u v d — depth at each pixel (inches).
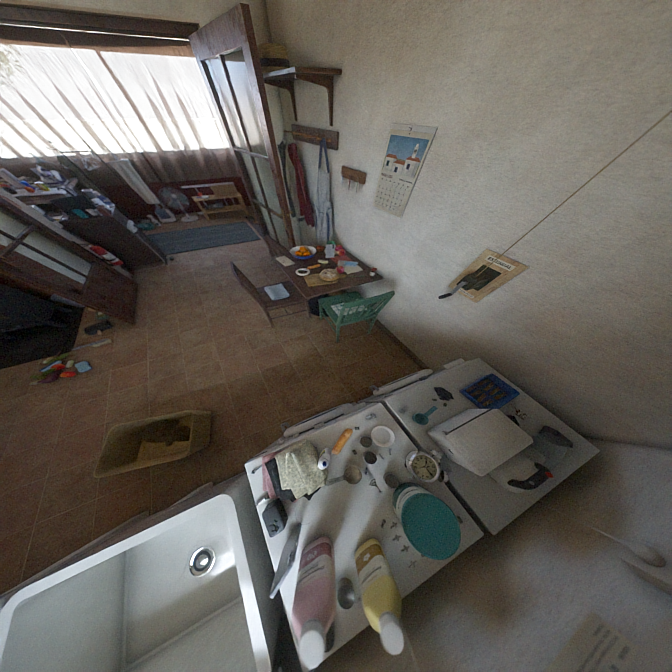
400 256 49.77
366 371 67.66
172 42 92.50
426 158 32.61
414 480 25.18
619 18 15.38
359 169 46.35
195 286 97.75
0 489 46.41
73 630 20.47
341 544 21.48
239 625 21.56
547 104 20.14
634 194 18.65
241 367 68.25
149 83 100.31
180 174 135.61
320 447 27.49
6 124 95.40
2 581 37.58
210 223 148.10
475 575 20.79
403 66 28.78
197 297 92.30
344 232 66.73
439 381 34.19
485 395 32.32
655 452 26.16
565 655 13.83
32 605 19.28
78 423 56.00
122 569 26.10
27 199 95.34
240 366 68.50
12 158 104.92
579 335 27.59
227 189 137.72
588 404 31.09
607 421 30.09
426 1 23.54
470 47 22.50
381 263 58.07
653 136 16.57
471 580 20.50
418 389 33.20
